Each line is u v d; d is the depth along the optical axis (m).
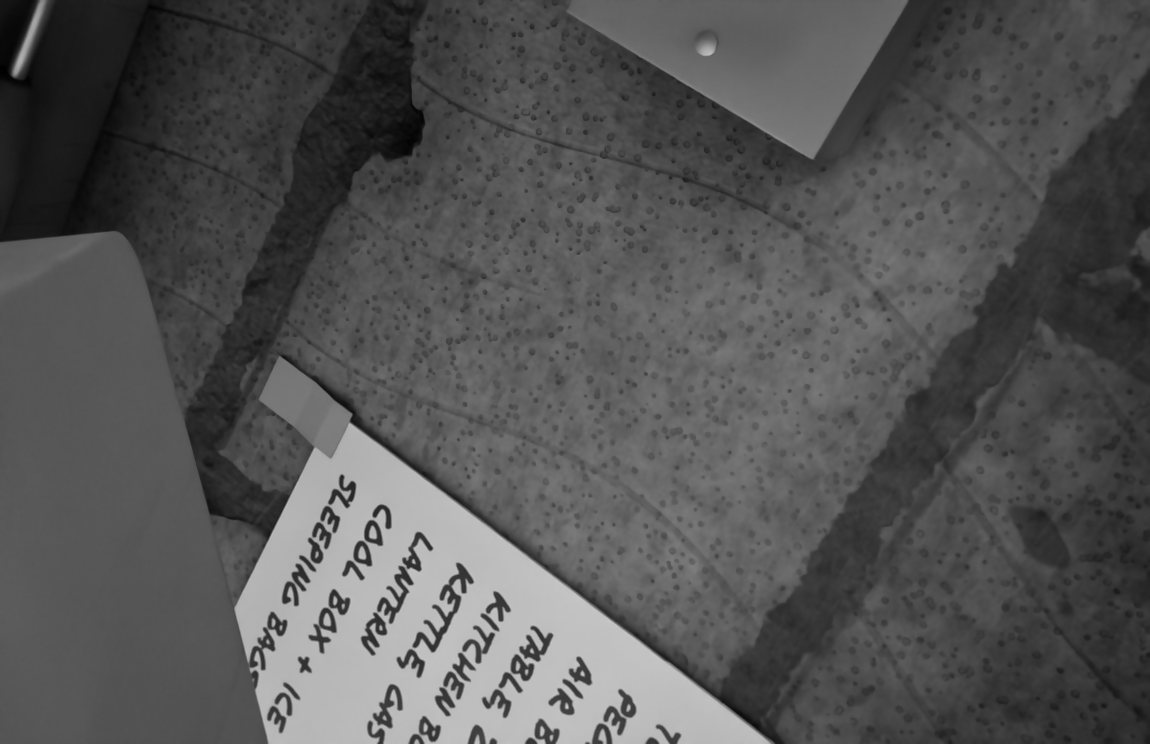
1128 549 0.392
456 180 0.467
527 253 0.459
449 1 0.459
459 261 0.471
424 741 0.502
